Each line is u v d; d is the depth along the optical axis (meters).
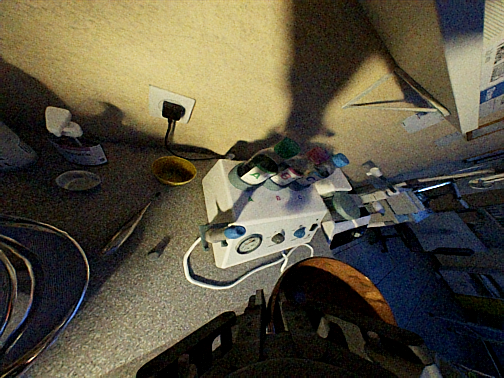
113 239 0.287
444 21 0.115
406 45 0.202
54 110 0.225
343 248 2.056
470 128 0.320
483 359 2.511
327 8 0.226
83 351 0.230
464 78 0.176
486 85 0.253
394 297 2.103
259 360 0.059
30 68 0.235
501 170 0.968
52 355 0.217
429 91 0.287
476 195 3.113
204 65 0.272
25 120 0.315
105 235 0.305
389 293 2.089
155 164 0.370
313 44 0.269
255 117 0.421
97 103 0.306
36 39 0.206
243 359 0.059
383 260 2.428
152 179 0.403
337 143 0.660
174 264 0.339
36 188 0.288
